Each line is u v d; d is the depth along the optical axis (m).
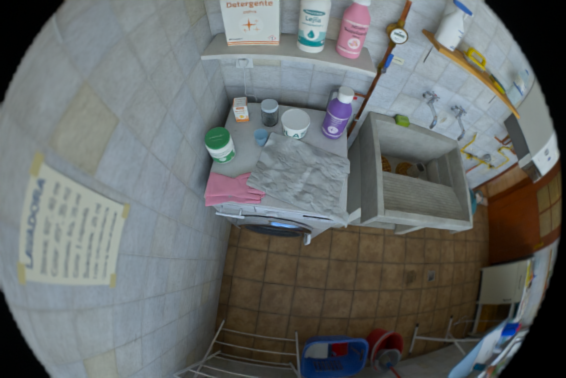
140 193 0.483
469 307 1.265
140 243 0.497
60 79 0.144
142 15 0.261
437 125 0.883
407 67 0.623
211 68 0.750
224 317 1.392
